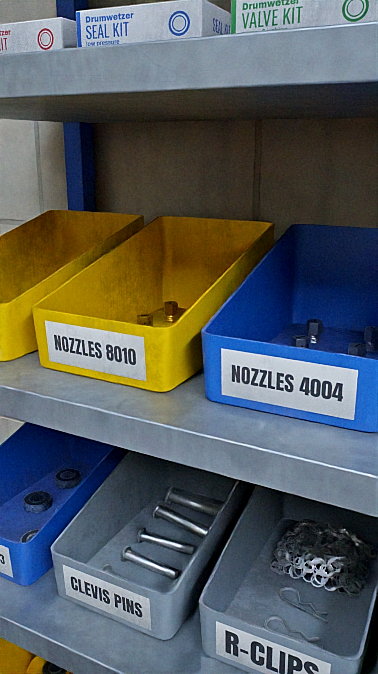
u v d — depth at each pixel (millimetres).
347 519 784
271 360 480
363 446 445
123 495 794
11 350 616
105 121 901
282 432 467
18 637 651
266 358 482
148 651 611
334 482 421
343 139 793
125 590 623
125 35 463
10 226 1109
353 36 340
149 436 489
